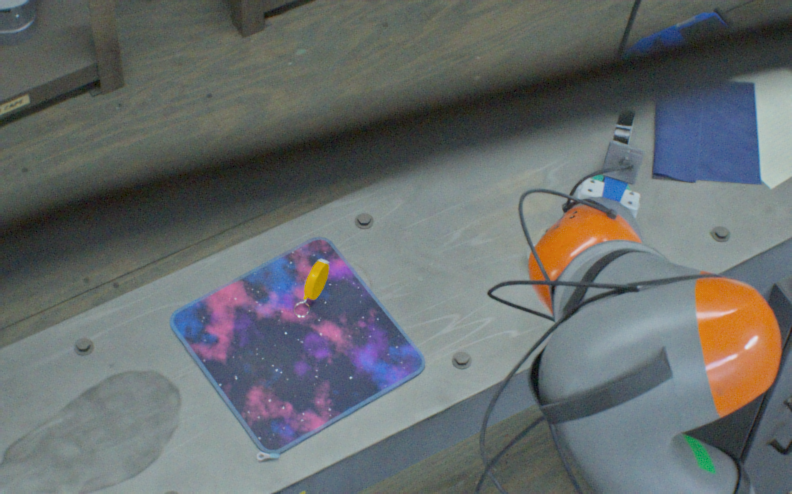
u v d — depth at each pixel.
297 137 0.194
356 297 2.350
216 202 0.193
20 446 2.210
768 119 2.555
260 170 0.193
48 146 3.576
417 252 2.400
